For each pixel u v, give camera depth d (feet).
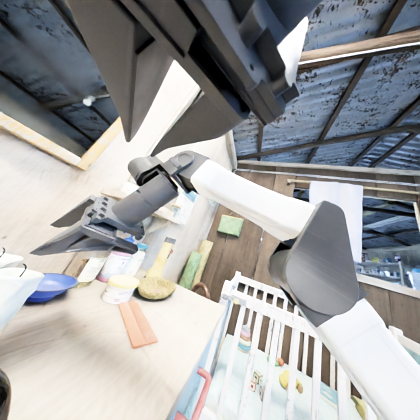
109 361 0.681
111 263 1.485
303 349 3.060
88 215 0.635
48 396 0.499
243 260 4.311
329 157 6.420
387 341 0.380
